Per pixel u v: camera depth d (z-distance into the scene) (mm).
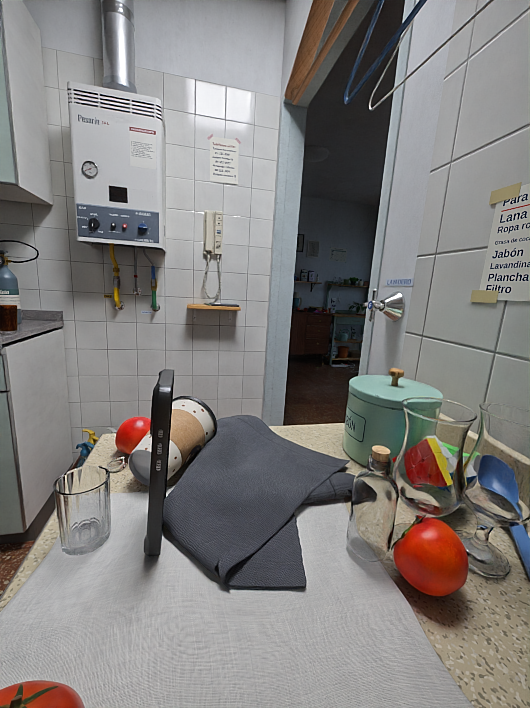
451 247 524
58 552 273
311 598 247
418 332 599
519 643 224
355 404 449
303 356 5243
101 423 1754
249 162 1637
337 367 4808
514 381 419
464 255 499
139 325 1688
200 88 1517
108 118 1277
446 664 208
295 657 206
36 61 1298
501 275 437
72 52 1379
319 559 283
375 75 2043
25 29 1212
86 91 1281
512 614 244
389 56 1875
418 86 607
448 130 533
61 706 139
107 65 1291
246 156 1627
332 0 403
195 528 293
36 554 271
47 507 1441
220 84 1532
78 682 187
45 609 226
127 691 184
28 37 1234
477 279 476
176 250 1649
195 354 1790
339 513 343
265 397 1864
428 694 191
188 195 1605
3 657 195
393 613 238
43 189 1370
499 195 441
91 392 1706
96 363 1680
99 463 411
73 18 1355
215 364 1829
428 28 582
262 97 1585
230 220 1677
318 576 266
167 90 1488
